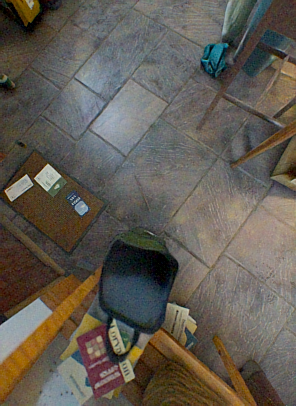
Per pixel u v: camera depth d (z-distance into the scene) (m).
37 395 0.299
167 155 0.687
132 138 0.709
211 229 0.634
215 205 0.645
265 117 0.465
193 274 0.617
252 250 0.614
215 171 0.662
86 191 0.686
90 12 0.812
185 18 0.768
